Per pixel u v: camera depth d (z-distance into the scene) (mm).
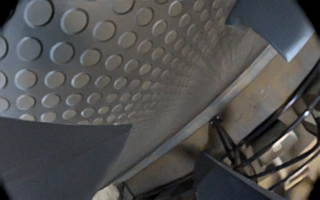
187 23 128
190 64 223
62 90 97
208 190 50
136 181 2259
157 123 438
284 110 893
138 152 772
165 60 166
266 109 1101
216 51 248
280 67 966
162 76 197
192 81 309
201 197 52
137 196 2305
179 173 1742
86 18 65
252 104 1187
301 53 784
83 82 108
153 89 214
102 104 156
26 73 61
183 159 1693
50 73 77
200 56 221
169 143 1730
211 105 1366
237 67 602
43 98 87
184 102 439
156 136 675
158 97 256
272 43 124
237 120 1291
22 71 57
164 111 369
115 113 197
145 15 91
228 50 290
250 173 968
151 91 216
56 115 113
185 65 215
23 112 78
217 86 645
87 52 87
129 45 110
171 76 216
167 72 197
